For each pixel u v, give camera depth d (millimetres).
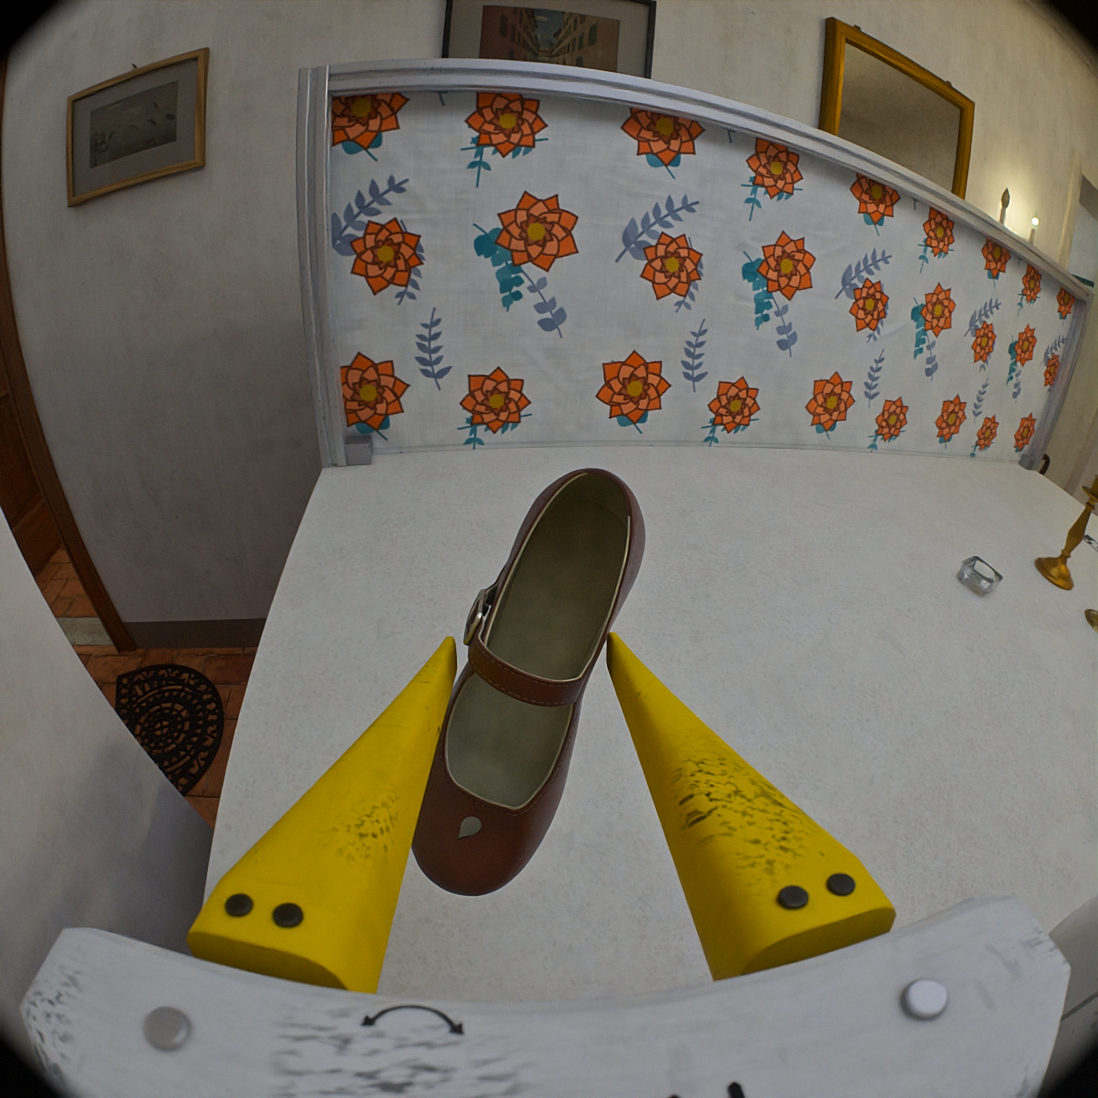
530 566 206
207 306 944
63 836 227
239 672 1445
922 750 376
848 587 578
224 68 629
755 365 828
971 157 957
